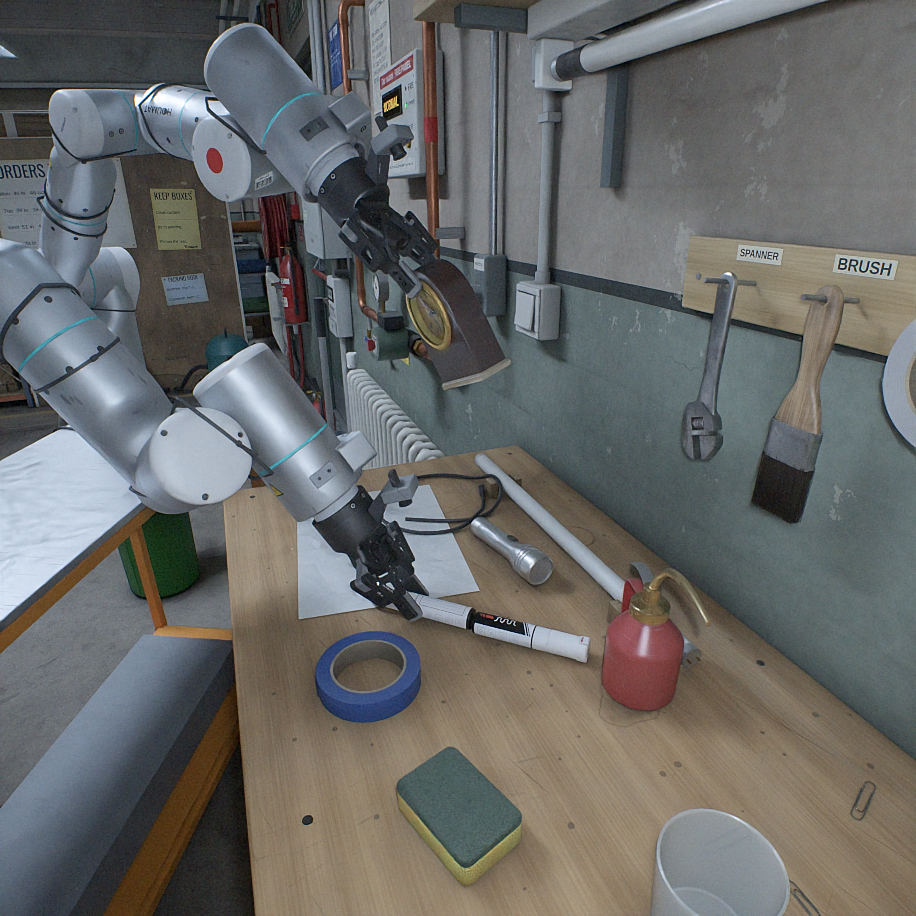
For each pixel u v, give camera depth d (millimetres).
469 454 1239
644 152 781
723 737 583
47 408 4415
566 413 1079
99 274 1217
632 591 674
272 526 975
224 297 4650
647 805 518
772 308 617
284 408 649
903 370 440
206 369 4548
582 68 588
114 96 930
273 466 655
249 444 631
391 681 660
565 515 999
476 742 584
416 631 736
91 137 906
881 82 491
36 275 622
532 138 1037
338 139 663
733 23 420
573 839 491
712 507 769
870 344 525
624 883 457
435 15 726
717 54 644
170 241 4368
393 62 1660
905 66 471
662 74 726
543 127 955
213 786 1397
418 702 632
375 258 656
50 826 1164
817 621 642
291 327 4749
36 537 985
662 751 570
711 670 667
